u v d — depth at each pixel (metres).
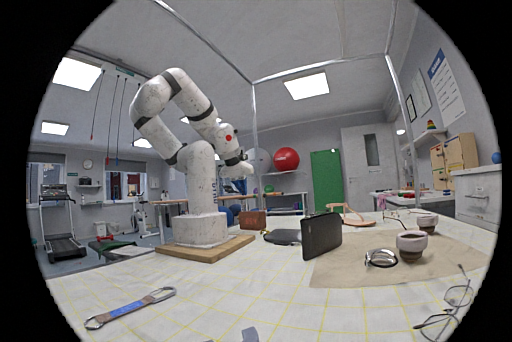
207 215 0.454
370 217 0.702
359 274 0.249
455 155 0.904
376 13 1.073
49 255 1.559
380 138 3.118
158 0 0.405
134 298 0.205
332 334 0.138
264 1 1.073
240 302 0.213
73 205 3.273
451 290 0.138
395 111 2.538
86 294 0.183
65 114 1.913
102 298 0.186
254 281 0.273
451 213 1.212
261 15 1.228
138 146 4.416
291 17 1.258
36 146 2.308
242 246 0.469
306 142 3.934
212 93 2.505
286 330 0.154
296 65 2.000
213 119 0.497
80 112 2.055
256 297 0.224
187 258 0.384
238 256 0.400
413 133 1.986
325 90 2.549
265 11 1.184
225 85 2.339
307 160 3.928
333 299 0.199
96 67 1.295
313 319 0.167
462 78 0.728
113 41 1.104
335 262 0.312
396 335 0.112
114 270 0.295
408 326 0.117
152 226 5.486
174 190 5.729
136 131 3.411
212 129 0.541
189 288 0.251
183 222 0.442
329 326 0.151
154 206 5.429
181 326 0.160
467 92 0.727
